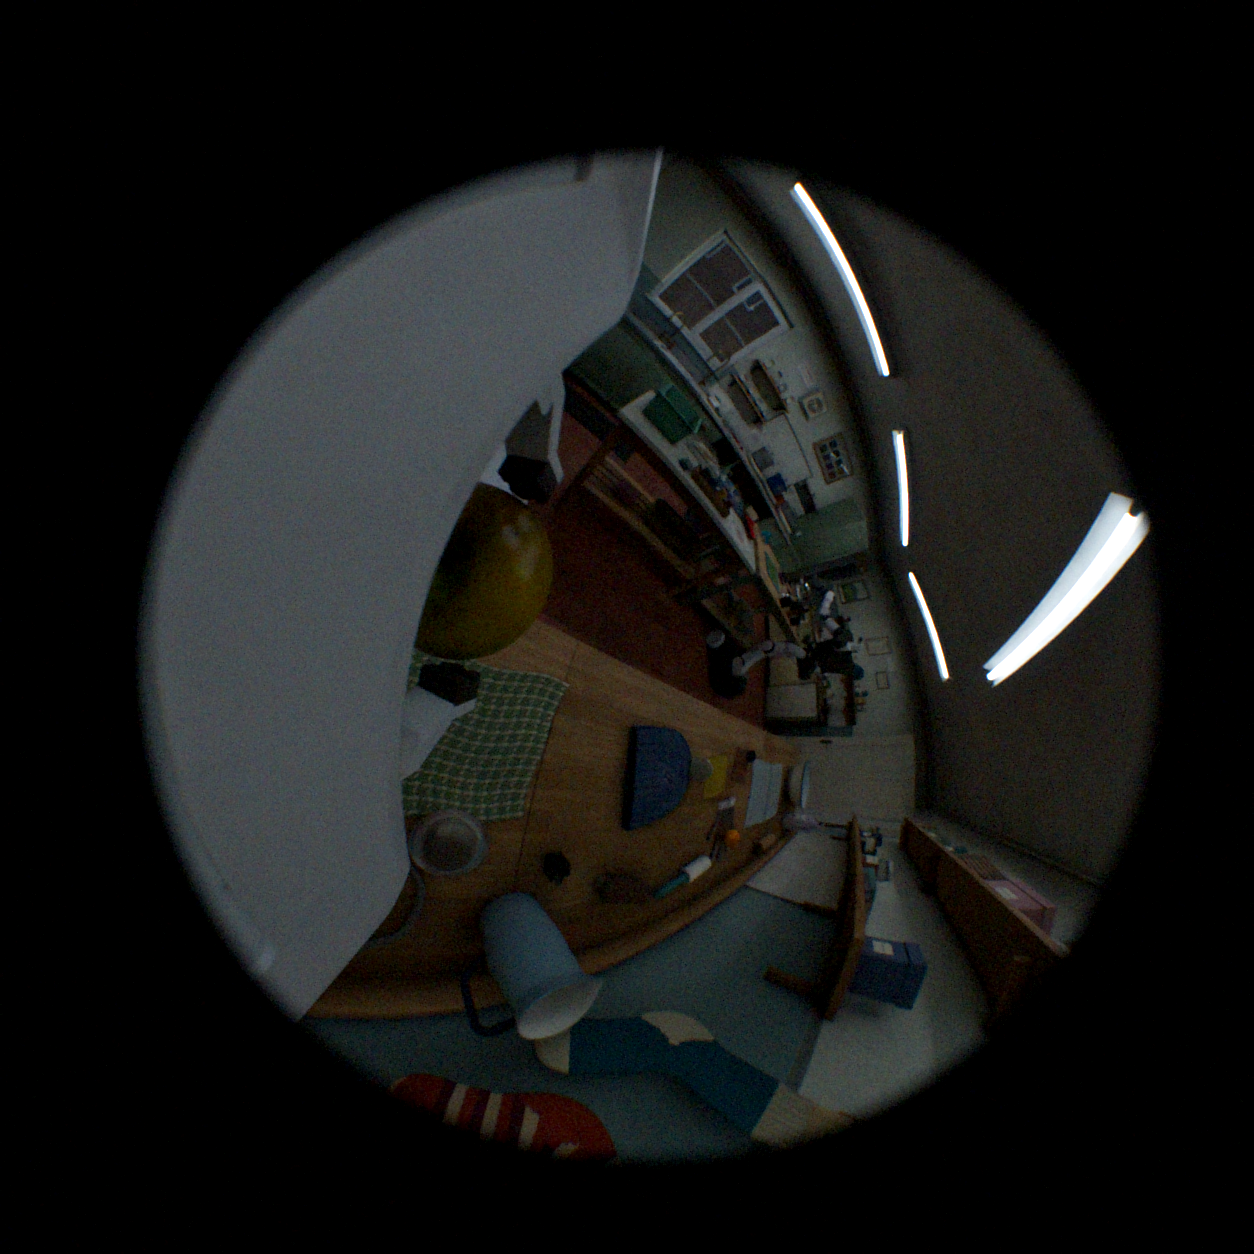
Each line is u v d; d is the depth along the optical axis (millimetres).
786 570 3497
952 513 857
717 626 2661
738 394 1737
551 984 109
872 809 1607
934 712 1834
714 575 1691
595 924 310
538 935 170
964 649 1125
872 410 1194
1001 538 480
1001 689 667
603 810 387
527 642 342
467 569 60
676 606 2140
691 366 1537
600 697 425
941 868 329
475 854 221
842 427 1657
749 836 817
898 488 1565
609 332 1045
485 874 223
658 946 330
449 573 66
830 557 2955
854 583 3458
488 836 242
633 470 1998
